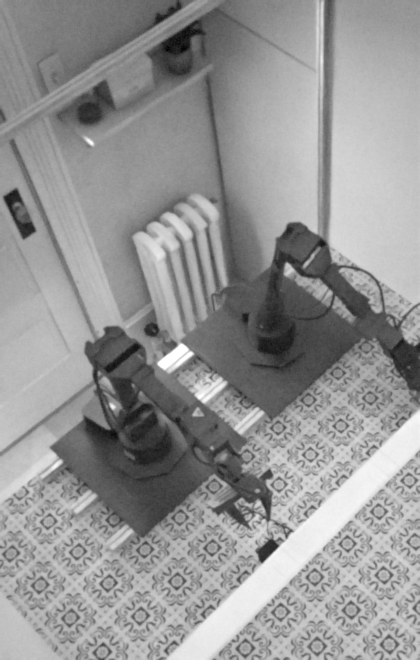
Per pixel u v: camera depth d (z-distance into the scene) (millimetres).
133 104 2168
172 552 1908
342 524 936
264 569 909
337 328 2158
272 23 2055
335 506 943
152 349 3158
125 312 2957
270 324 2048
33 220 2346
